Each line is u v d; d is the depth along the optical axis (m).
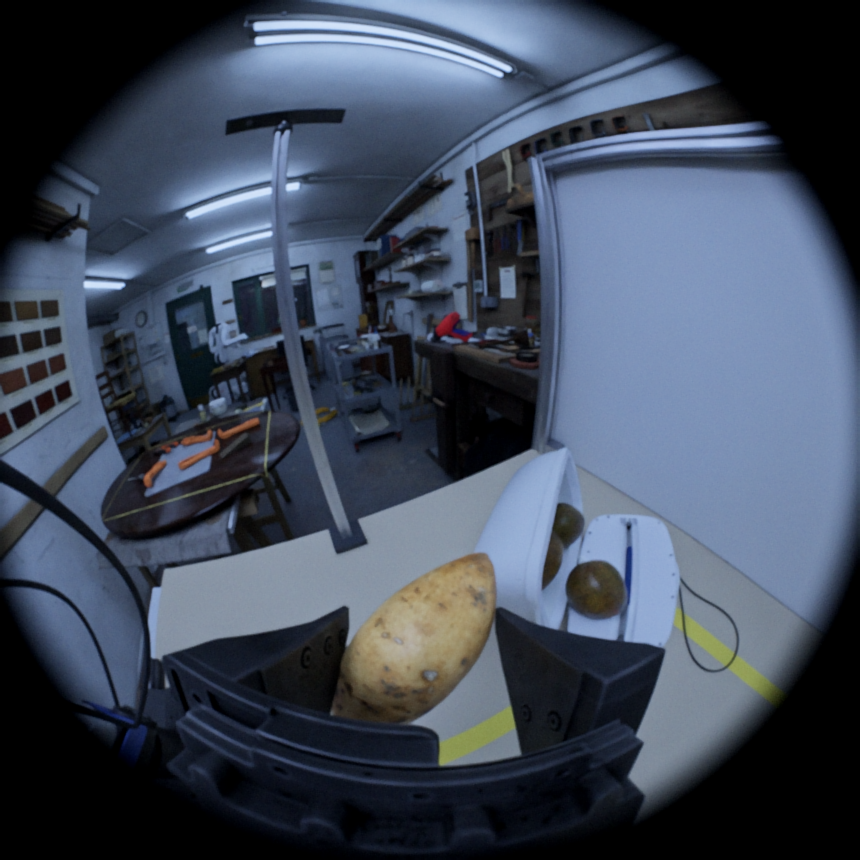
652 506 0.400
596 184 0.294
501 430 1.372
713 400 0.254
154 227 1.097
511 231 1.356
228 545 0.461
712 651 0.096
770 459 0.145
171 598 0.261
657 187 0.190
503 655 0.077
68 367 0.409
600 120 0.430
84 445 0.546
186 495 0.518
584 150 0.245
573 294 0.466
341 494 1.744
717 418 0.251
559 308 0.497
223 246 2.526
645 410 0.392
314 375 4.851
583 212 0.356
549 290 0.487
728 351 0.207
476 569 0.102
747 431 0.193
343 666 0.072
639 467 0.424
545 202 0.387
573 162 0.286
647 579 0.244
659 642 0.150
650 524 0.327
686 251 0.213
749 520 0.178
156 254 1.653
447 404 1.475
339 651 0.076
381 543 0.437
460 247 1.960
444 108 0.852
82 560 0.311
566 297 0.485
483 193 1.447
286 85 0.367
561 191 0.370
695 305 0.241
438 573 0.101
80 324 0.467
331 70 0.354
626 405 0.430
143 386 3.190
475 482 0.572
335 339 4.225
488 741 0.130
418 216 2.378
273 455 0.696
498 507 0.326
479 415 2.071
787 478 0.105
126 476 0.576
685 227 0.190
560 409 0.595
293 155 1.173
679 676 0.102
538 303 1.435
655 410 0.371
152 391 3.368
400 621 0.079
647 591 0.228
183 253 2.140
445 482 1.798
